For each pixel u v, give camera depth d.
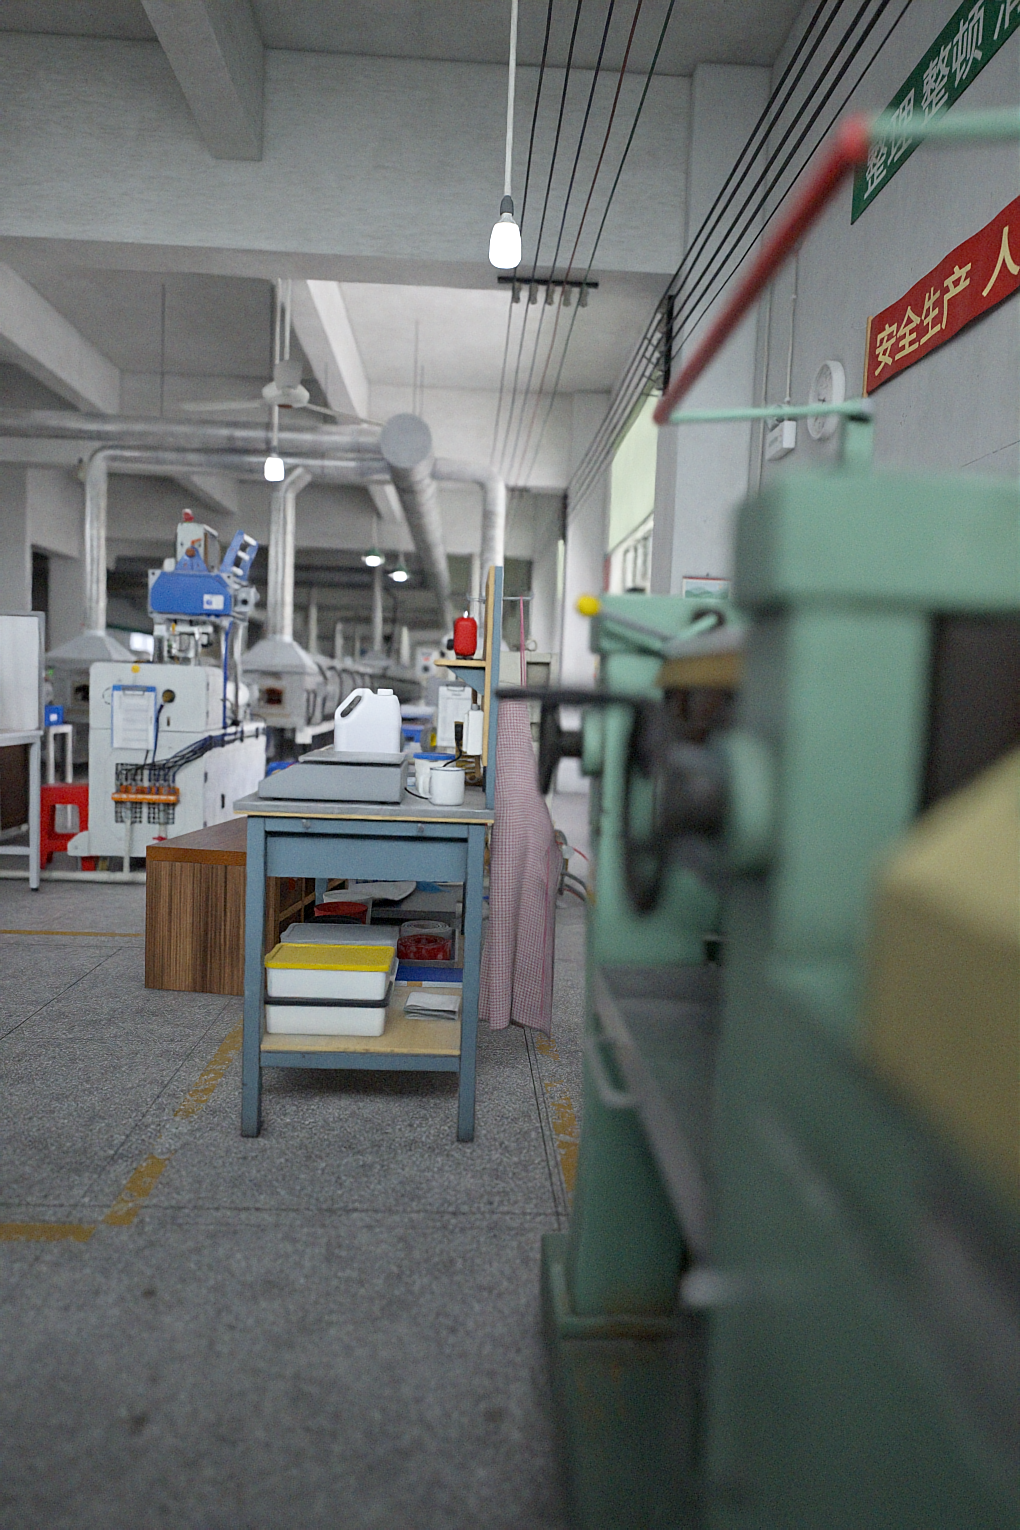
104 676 5.225
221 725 5.633
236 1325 1.661
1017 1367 0.332
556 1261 1.675
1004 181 2.730
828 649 0.619
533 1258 1.893
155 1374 1.537
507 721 2.501
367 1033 2.419
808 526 0.609
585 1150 1.519
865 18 3.777
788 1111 0.566
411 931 3.241
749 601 0.668
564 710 0.668
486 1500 1.323
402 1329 1.668
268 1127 2.405
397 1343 1.632
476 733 2.309
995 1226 0.349
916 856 0.444
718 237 5.033
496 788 2.503
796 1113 0.553
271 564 8.176
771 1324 0.540
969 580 0.615
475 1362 1.593
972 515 0.612
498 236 3.165
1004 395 2.689
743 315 0.991
